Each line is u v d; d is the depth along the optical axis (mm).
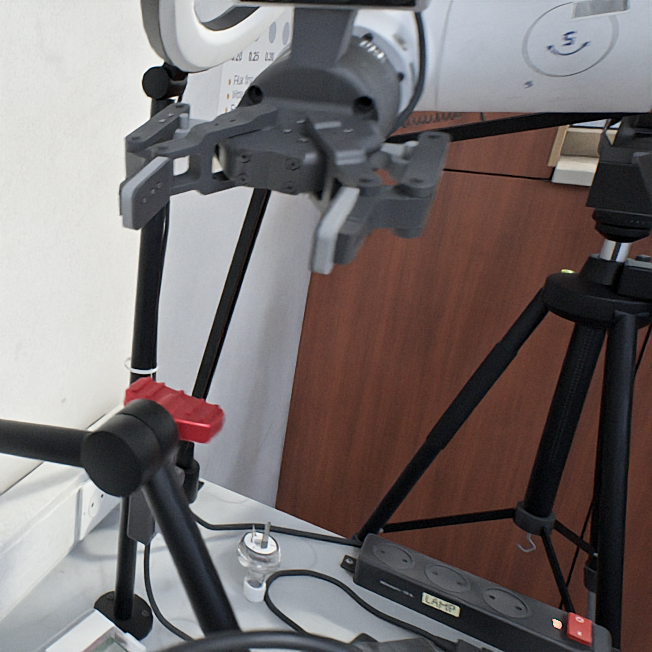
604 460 957
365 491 1743
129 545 657
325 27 345
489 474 1574
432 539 1681
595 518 1203
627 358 941
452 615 706
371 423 1691
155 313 585
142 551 787
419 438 1637
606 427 956
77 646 620
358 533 1283
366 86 347
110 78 763
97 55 732
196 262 1083
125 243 876
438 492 1645
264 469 1726
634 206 849
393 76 372
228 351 1306
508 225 1435
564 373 1035
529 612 690
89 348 857
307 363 1743
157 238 560
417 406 1621
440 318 1547
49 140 694
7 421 302
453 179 1467
